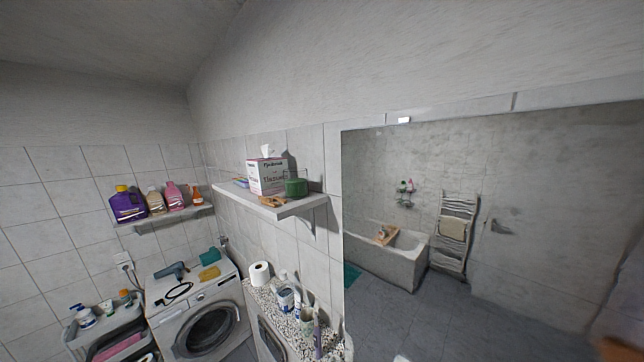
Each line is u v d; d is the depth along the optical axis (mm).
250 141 880
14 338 1124
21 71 1014
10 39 803
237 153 1036
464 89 293
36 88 1054
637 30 188
